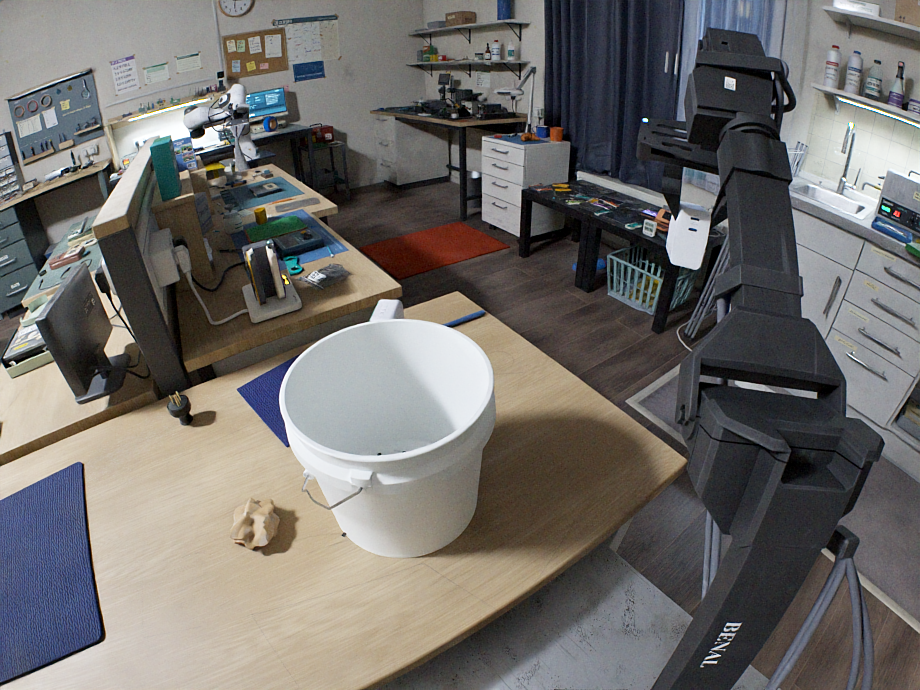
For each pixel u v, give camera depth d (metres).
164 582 0.408
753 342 0.208
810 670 0.777
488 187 2.985
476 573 0.444
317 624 0.391
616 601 0.487
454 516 0.446
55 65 2.152
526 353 0.764
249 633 0.374
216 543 0.460
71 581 0.378
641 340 2.068
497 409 0.654
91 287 0.680
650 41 2.037
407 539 0.432
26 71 2.013
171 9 2.496
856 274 1.251
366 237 3.178
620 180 2.620
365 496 0.380
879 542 1.038
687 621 0.450
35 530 0.424
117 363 0.721
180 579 0.414
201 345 0.732
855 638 0.145
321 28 3.302
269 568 0.440
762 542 0.156
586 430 0.613
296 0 3.034
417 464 0.357
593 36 2.285
